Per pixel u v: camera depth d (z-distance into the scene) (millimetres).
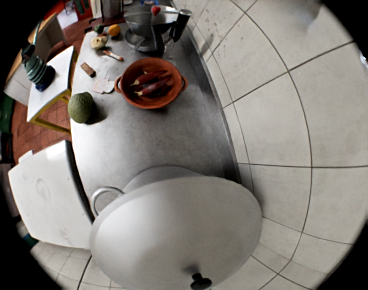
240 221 156
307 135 158
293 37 101
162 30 296
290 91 169
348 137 68
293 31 92
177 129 424
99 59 336
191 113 446
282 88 184
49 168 256
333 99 85
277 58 162
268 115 242
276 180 254
